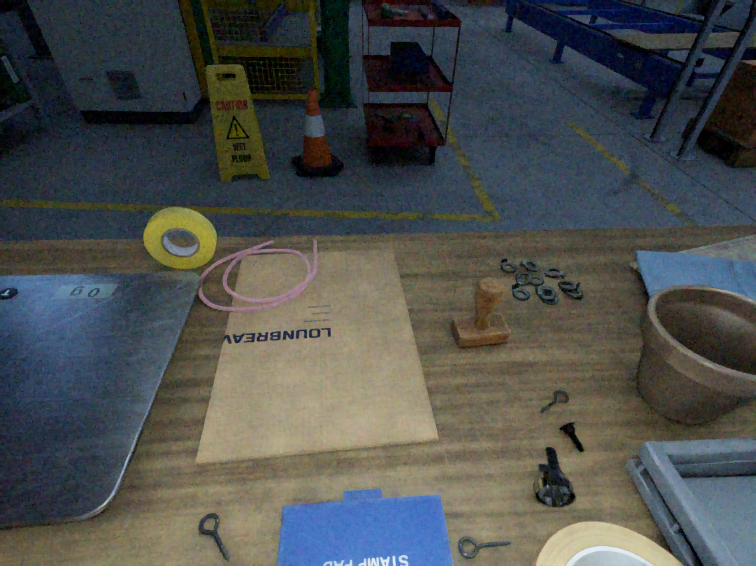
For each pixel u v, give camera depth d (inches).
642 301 21.10
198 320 19.39
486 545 12.51
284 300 20.04
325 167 107.91
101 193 98.10
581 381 17.26
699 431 15.70
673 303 16.15
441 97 160.09
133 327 17.37
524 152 122.17
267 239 24.51
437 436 15.04
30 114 134.04
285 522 12.37
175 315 17.94
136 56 118.77
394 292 20.94
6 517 11.92
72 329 17.22
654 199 101.92
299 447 14.62
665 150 124.60
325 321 19.29
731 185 108.01
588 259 23.70
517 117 144.67
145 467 14.18
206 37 133.32
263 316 19.45
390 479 14.01
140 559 12.20
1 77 111.33
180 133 126.77
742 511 13.09
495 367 17.69
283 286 21.09
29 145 116.67
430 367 17.60
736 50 103.82
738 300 15.50
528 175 110.79
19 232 85.30
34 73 166.78
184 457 14.46
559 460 14.67
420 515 12.59
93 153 114.26
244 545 12.48
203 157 114.55
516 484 14.00
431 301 20.74
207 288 21.10
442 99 158.27
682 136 132.18
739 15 236.77
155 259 22.80
